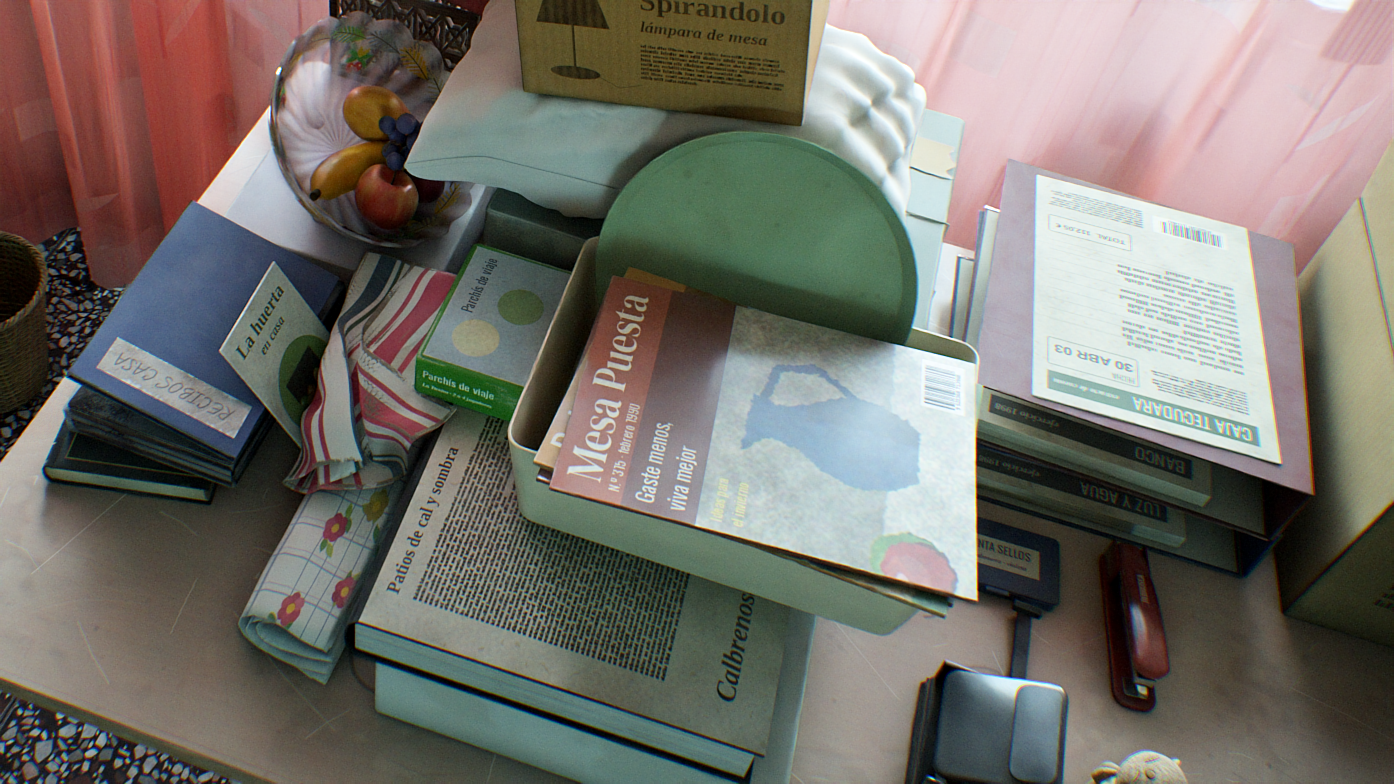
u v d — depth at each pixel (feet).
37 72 6.791
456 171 3.746
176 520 3.771
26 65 6.739
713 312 3.377
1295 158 4.387
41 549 3.667
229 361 3.559
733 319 3.366
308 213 4.276
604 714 3.093
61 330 7.256
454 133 3.695
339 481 3.576
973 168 4.816
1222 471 3.945
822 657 3.668
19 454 3.873
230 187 4.729
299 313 3.829
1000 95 4.580
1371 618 3.804
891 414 3.183
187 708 3.395
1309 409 4.092
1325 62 4.122
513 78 3.643
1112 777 3.280
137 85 6.619
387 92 4.270
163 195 6.473
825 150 3.291
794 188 3.390
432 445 3.487
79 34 6.142
